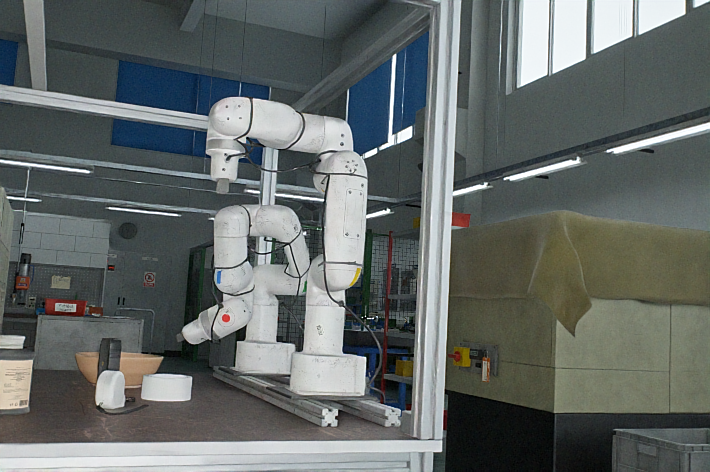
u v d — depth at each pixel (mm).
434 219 1234
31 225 9178
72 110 2131
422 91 12471
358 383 1482
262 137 1453
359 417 1423
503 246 3364
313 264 1499
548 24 9493
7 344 1227
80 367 1685
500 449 3347
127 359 1661
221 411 1396
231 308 1762
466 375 3634
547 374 3057
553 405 3003
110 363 1471
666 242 3248
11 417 1183
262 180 2315
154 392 1503
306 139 1516
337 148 1536
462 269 3692
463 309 3720
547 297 2945
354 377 1471
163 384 1504
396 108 13384
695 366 3306
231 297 1844
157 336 14415
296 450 1113
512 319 3323
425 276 1230
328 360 1458
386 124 13730
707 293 3330
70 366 4137
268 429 1210
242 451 1082
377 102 14228
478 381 3530
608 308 3145
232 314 1760
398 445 1176
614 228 3139
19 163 8706
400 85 13320
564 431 3030
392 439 1179
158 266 14533
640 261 3187
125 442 1024
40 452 982
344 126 1543
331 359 1460
